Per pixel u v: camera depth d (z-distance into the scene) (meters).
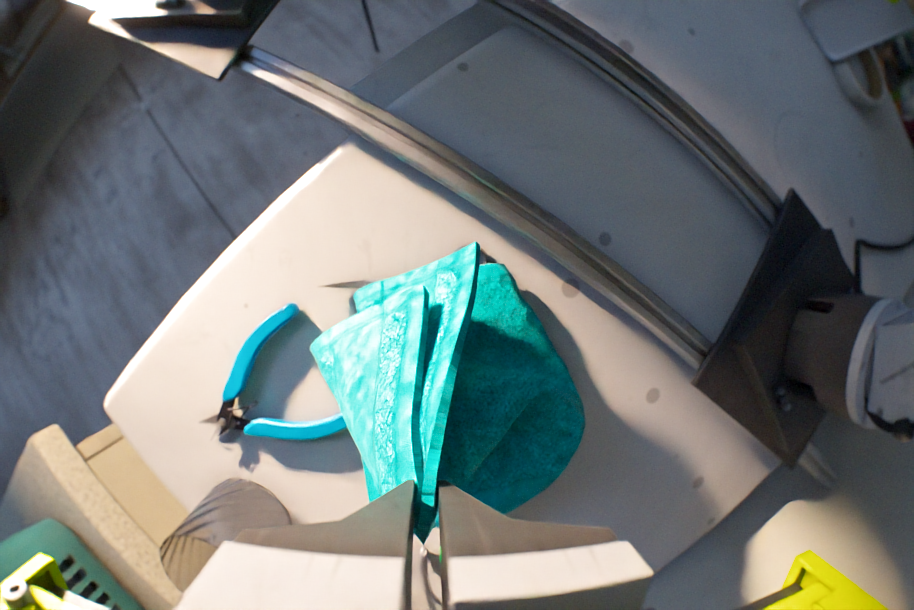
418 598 0.295
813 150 0.230
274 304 0.253
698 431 0.270
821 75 0.216
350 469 0.272
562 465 0.218
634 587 0.053
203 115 1.009
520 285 0.251
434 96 0.231
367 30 0.973
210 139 1.023
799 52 0.214
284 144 1.031
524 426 0.228
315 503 0.278
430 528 0.110
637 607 0.054
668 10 0.215
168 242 1.073
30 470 0.227
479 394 0.210
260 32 0.965
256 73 0.208
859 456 0.264
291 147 1.033
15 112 0.960
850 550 0.204
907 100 0.347
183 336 0.256
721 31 0.216
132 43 0.948
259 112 1.012
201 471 0.275
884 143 0.223
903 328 0.120
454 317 0.172
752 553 0.298
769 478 0.354
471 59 0.227
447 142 0.236
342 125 0.228
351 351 0.197
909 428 0.113
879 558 0.171
